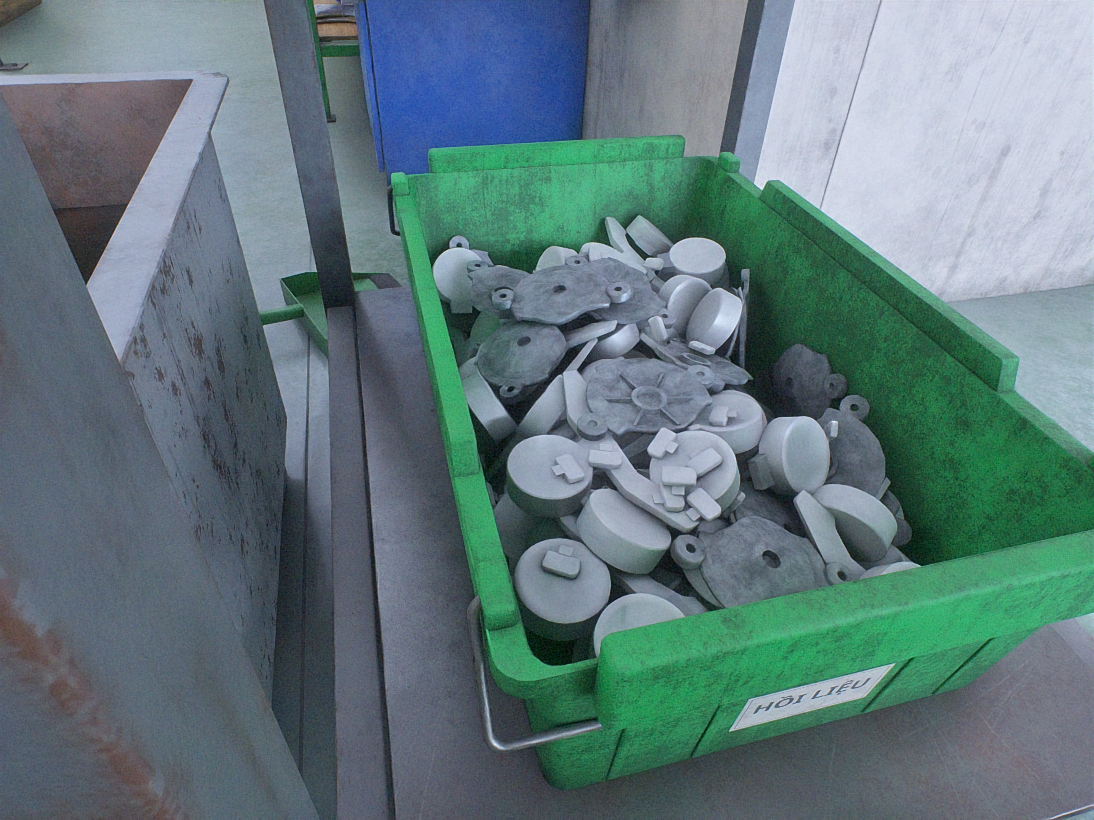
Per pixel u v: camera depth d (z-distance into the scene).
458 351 0.760
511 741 0.334
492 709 0.465
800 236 0.649
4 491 0.058
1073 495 0.415
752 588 0.427
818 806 0.424
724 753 0.447
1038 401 1.132
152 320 0.453
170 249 0.515
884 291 0.554
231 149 1.936
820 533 0.474
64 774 0.073
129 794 0.079
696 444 0.481
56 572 0.065
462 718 0.460
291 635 0.761
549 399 0.537
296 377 1.126
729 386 0.588
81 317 0.078
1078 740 0.460
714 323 0.640
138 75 0.683
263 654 0.632
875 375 0.566
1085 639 0.534
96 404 0.078
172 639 0.092
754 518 0.468
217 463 0.564
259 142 1.987
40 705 0.065
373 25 1.444
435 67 1.524
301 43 0.696
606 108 1.519
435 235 0.777
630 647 0.283
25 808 0.075
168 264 0.505
